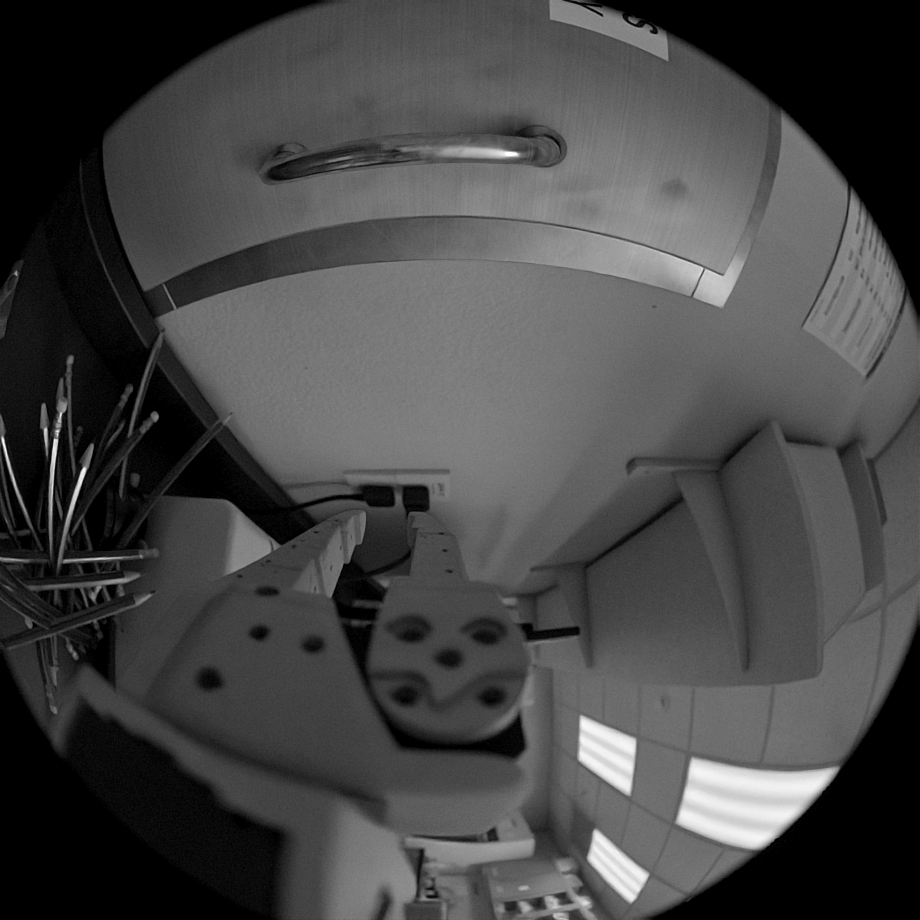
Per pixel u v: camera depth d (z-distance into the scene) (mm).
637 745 1464
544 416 281
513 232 137
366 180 95
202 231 95
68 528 75
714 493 333
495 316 192
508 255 150
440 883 1232
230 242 107
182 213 81
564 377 238
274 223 105
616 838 1044
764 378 209
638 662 489
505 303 183
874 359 109
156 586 151
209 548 169
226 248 109
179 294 140
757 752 489
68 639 71
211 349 193
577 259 148
